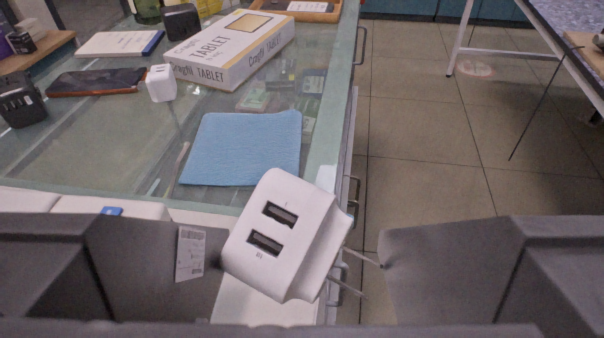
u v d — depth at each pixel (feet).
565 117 6.764
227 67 1.642
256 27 1.994
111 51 2.058
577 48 2.895
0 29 5.527
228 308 0.933
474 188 5.420
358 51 9.003
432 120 6.744
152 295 0.222
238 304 0.941
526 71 8.142
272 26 2.000
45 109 1.589
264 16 2.120
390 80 7.887
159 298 0.233
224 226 1.134
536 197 5.256
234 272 0.384
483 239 0.188
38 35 6.200
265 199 0.392
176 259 0.265
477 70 8.180
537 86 7.640
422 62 8.508
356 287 4.252
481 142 6.236
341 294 1.745
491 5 9.613
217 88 1.750
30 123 1.555
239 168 1.313
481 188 5.417
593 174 5.596
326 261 0.394
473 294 0.198
